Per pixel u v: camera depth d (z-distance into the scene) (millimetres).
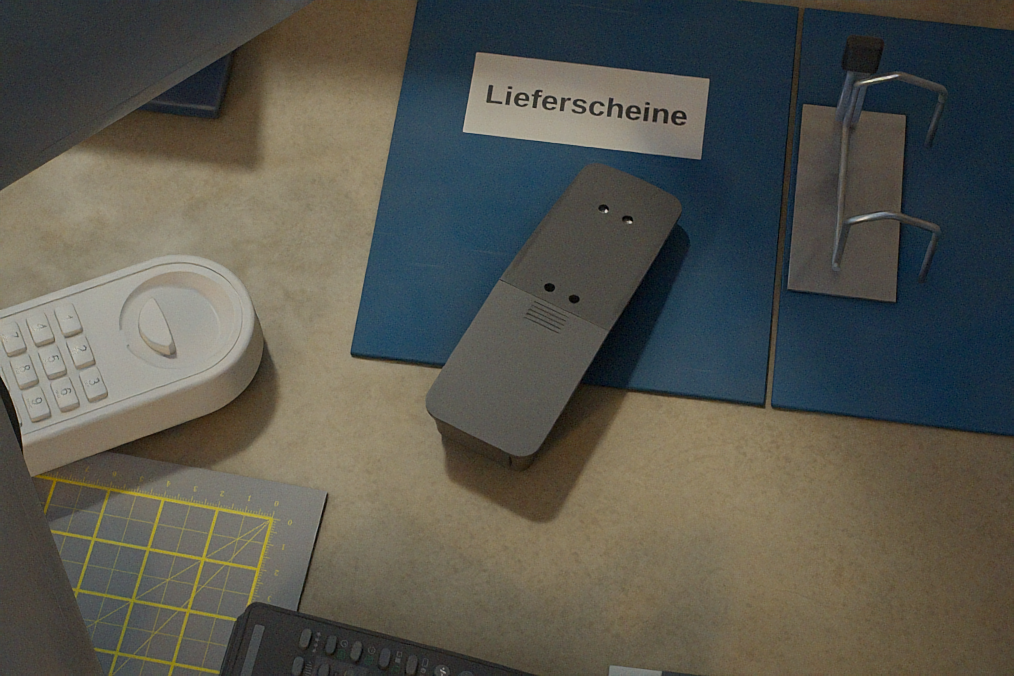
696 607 991
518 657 978
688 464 1026
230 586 990
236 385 1022
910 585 997
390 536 1006
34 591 318
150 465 1019
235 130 1115
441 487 1018
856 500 1018
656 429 1035
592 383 1044
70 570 993
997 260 1080
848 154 1107
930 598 994
